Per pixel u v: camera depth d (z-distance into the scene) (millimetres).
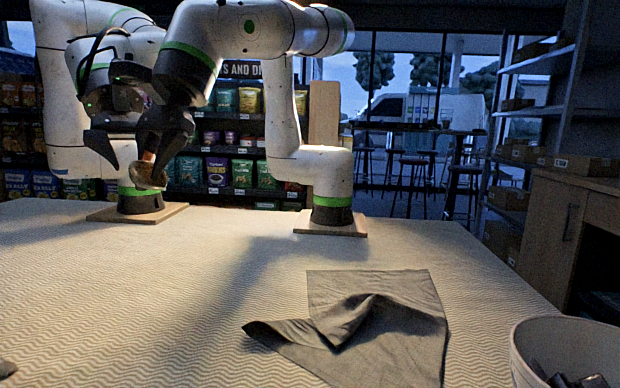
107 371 472
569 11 2540
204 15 579
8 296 649
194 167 2106
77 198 2168
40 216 1143
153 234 1017
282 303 665
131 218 1106
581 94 2363
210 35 588
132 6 5397
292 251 930
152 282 726
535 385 334
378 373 488
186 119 558
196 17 584
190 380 462
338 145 1921
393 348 543
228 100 2054
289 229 1116
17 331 548
